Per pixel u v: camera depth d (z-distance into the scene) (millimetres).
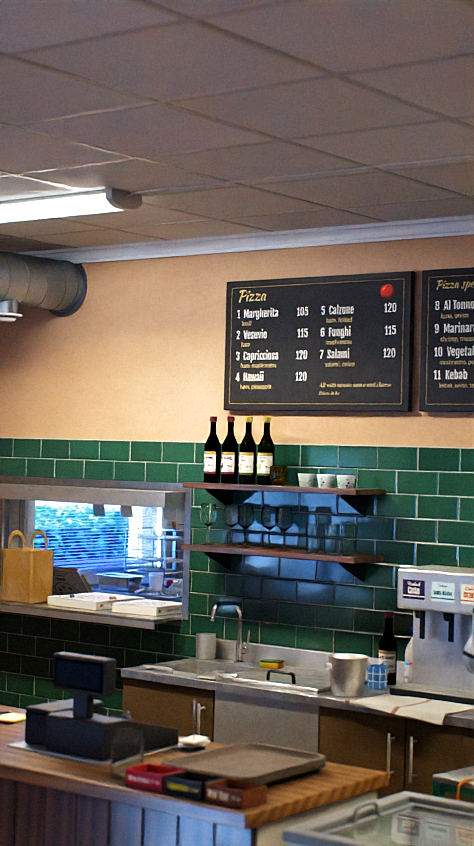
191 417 7091
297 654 6662
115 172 5414
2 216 6140
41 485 7582
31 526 10055
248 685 6126
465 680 5950
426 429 6327
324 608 6602
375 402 6435
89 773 4313
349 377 6519
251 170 5307
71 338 7573
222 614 6938
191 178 5495
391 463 6420
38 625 7642
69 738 4545
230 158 5098
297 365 6686
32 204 5992
